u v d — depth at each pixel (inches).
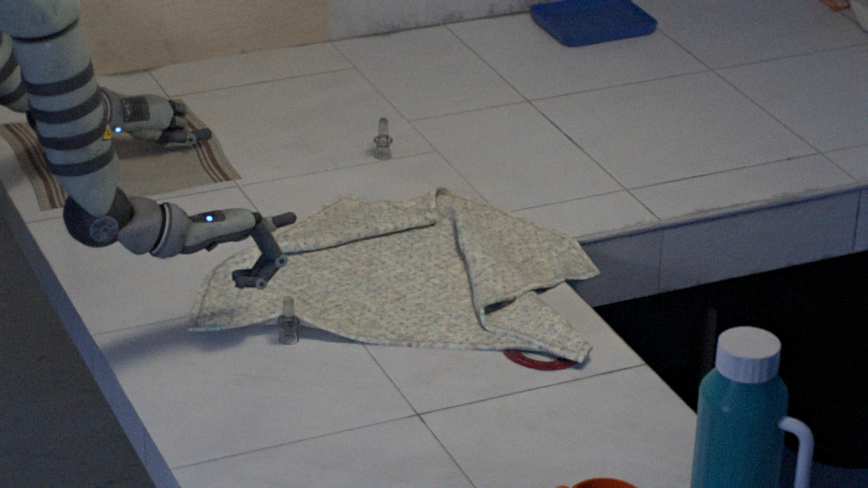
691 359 163.28
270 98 131.17
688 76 135.07
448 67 135.55
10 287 137.65
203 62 135.49
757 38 140.35
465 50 137.83
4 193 120.73
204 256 114.32
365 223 115.91
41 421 143.03
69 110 95.73
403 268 113.29
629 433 100.72
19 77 113.69
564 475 97.71
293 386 103.63
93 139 96.92
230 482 96.75
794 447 156.77
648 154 125.64
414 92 132.29
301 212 118.73
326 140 126.41
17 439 142.91
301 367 105.11
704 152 126.00
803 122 129.70
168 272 112.80
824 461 155.54
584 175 123.19
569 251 115.79
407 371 104.98
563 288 112.15
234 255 113.95
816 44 139.70
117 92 121.14
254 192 120.65
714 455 89.33
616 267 118.54
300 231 116.50
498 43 138.87
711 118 129.94
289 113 129.42
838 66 136.80
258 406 102.09
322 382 103.99
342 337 107.57
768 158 125.49
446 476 97.47
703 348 142.12
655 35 140.45
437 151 125.45
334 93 131.95
